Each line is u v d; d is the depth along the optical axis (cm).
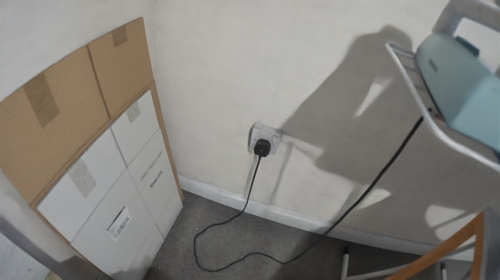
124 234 63.0
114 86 52.5
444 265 82.1
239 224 99.6
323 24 50.8
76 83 41.2
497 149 16.2
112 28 47.7
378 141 64.3
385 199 77.1
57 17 32.2
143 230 73.1
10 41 24.5
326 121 66.3
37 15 27.8
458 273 79.4
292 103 66.3
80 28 38.7
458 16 23.4
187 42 64.4
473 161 55.2
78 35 38.9
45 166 36.3
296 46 56.2
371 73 53.7
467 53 18.4
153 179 75.7
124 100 57.1
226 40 60.8
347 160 72.1
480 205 63.2
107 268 55.3
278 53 58.8
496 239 26.1
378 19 45.5
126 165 61.6
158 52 69.2
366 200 80.3
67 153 41.7
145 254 75.6
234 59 63.5
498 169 16.0
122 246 62.2
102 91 49.0
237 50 61.7
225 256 87.9
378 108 58.4
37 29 29.0
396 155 29.3
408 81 26.3
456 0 22.0
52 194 37.6
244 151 83.4
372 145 65.8
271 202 96.9
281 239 96.2
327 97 61.8
